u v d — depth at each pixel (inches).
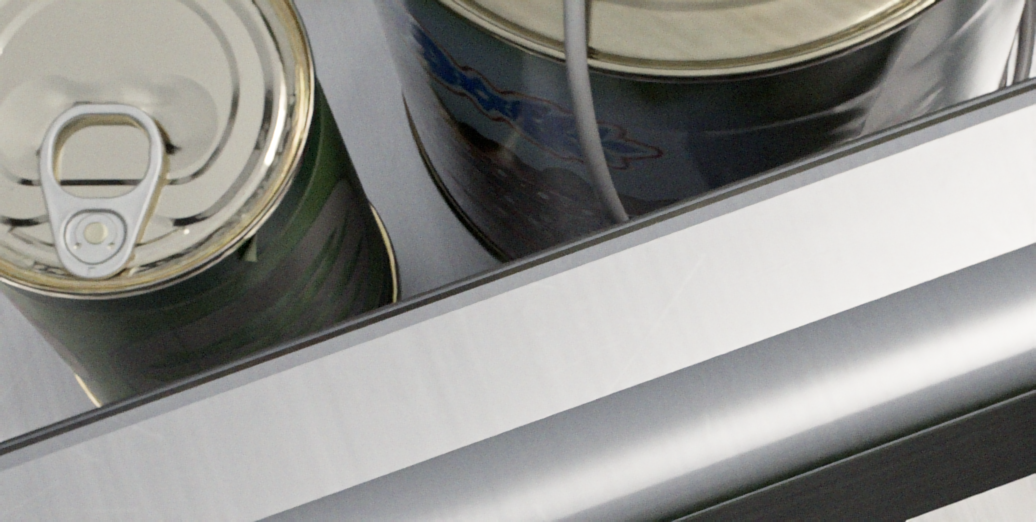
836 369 11.33
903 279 11.50
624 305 11.51
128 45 16.96
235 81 16.85
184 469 11.38
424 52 17.32
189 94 16.86
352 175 18.69
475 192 19.66
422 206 21.05
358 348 11.50
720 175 17.35
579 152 17.27
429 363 11.47
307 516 11.28
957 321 11.37
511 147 17.82
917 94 17.20
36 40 16.99
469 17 15.74
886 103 16.98
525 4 15.88
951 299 11.42
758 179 11.75
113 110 16.71
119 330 17.25
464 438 11.37
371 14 21.52
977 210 11.57
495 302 11.54
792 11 15.80
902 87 16.87
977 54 17.59
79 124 16.82
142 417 11.46
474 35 16.07
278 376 11.48
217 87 16.85
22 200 16.67
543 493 11.23
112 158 16.75
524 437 11.35
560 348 11.47
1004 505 38.02
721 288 11.52
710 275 11.53
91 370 18.63
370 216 19.63
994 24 17.42
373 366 11.48
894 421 11.29
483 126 17.79
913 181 11.62
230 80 16.86
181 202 16.62
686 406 11.32
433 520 11.21
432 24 16.50
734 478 11.25
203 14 16.98
